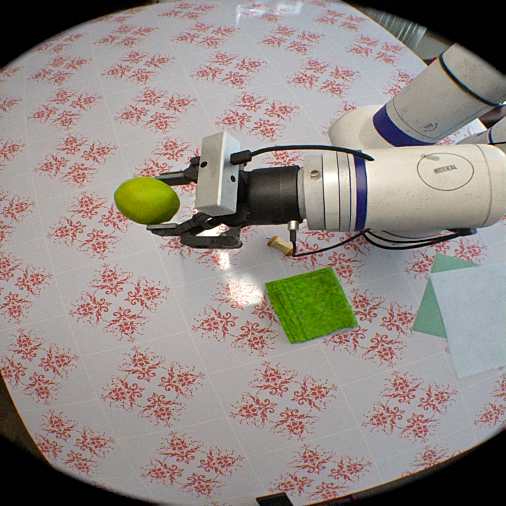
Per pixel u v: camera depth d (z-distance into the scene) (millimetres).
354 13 799
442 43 1722
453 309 566
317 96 694
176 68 719
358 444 503
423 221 244
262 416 519
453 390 527
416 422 512
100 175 638
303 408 522
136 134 665
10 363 537
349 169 238
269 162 646
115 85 705
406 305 569
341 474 487
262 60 726
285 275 584
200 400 526
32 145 661
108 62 729
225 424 515
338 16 790
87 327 558
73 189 630
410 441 502
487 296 572
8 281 579
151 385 532
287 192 262
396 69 724
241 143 658
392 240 330
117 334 555
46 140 664
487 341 549
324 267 588
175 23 774
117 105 688
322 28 767
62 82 713
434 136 302
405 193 227
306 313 548
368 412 519
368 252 596
